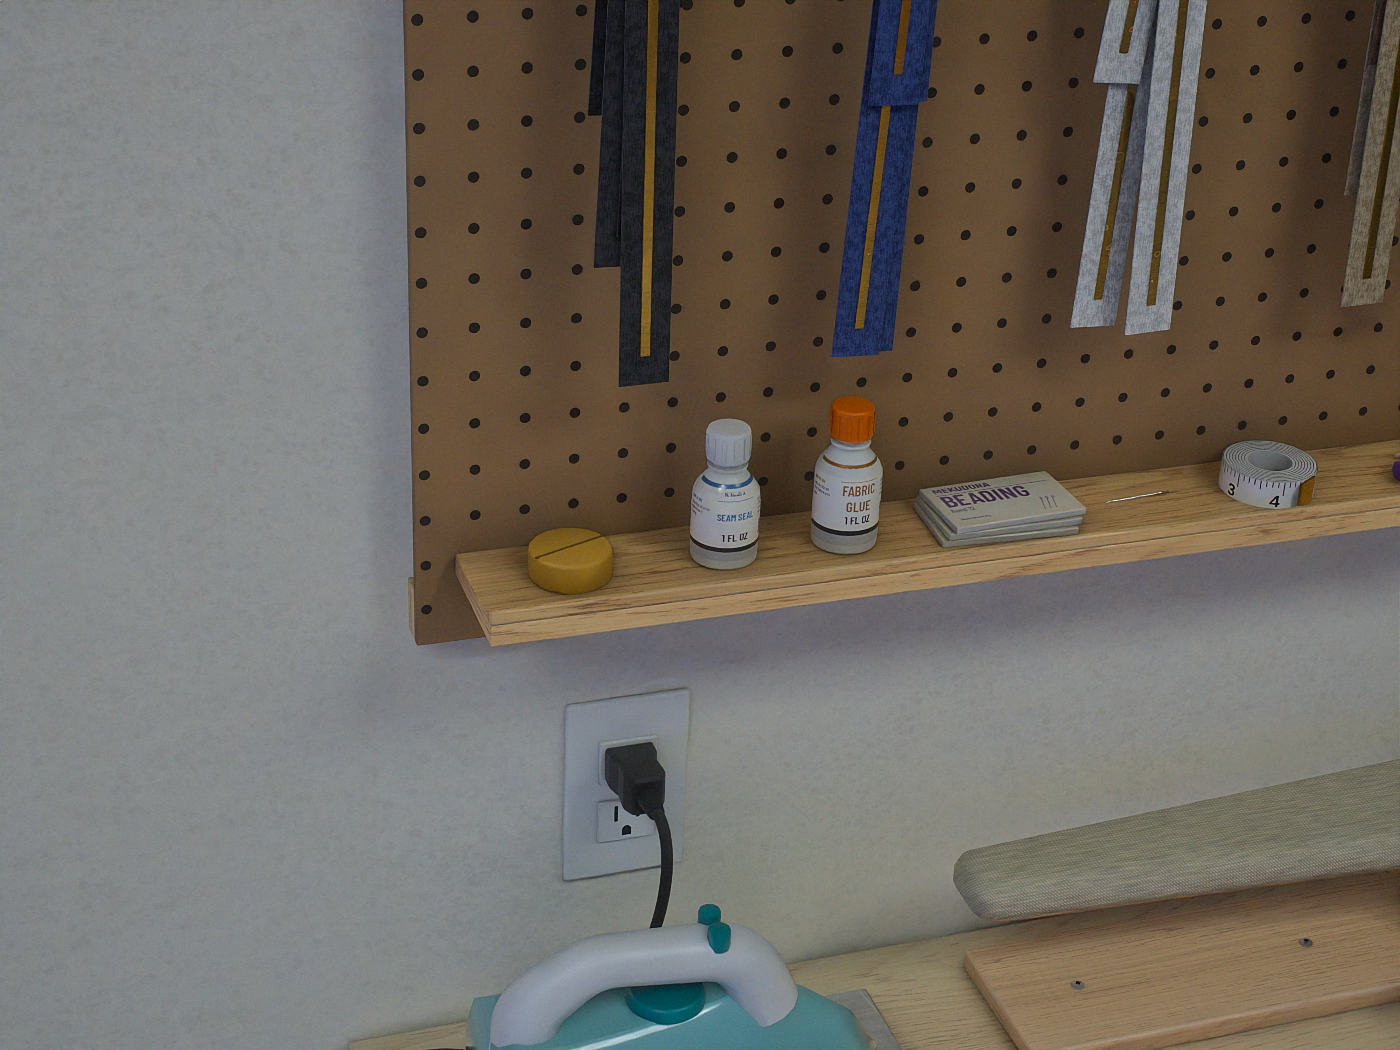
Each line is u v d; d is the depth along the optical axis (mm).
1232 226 1302
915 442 1302
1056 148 1246
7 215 1118
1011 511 1281
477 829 1359
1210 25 1241
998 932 1499
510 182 1162
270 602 1253
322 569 1253
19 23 1080
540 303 1196
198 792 1292
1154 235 1234
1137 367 1324
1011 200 1252
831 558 1255
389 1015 1400
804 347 1254
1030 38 1212
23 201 1118
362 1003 1390
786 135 1195
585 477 1249
